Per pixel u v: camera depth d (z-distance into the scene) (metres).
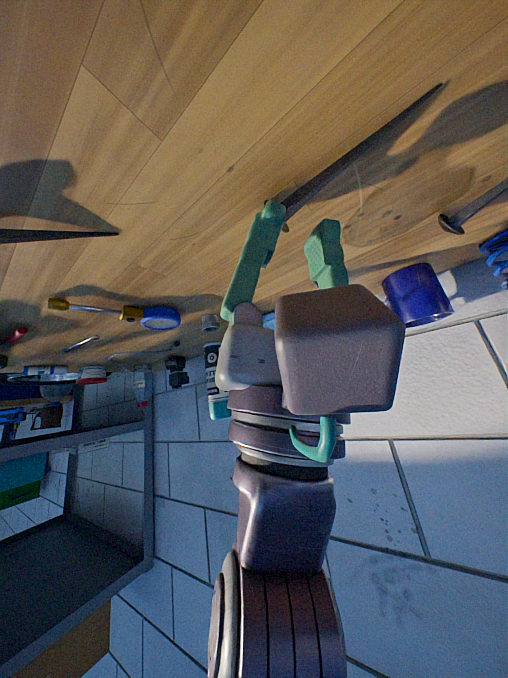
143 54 0.104
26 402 1.400
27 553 0.976
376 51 0.115
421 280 0.343
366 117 0.143
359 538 0.431
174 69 0.110
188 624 0.652
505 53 0.124
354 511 0.444
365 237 0.267
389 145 0.163
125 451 1.037
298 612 0.080
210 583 0.635
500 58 0.125
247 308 0.123
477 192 0.224
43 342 0.430
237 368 0.099
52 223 0.182
